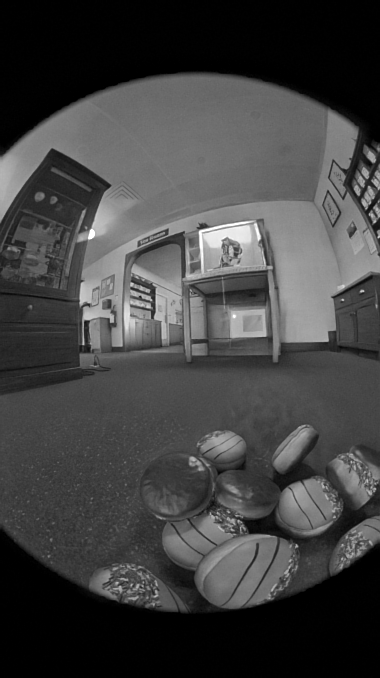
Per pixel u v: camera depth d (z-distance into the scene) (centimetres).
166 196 197.4
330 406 35.8
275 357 116.4
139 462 23.1
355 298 98.2
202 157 116.5
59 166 31.5
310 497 8.8
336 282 169.9
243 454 21.4
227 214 229.6
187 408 49.3
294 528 6.2
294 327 202.9
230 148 96.9
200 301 209.7
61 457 18.4
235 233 178.1
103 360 181.8
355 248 107.1
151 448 27.9
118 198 176.8
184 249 264.0
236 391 63.6
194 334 215.7
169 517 8.9
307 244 182.5
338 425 25.4
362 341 93.4
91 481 15.5
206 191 190.2
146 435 32.8
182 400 56.6
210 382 80.2
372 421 20.0
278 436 28.9
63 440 23.9
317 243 174.9
